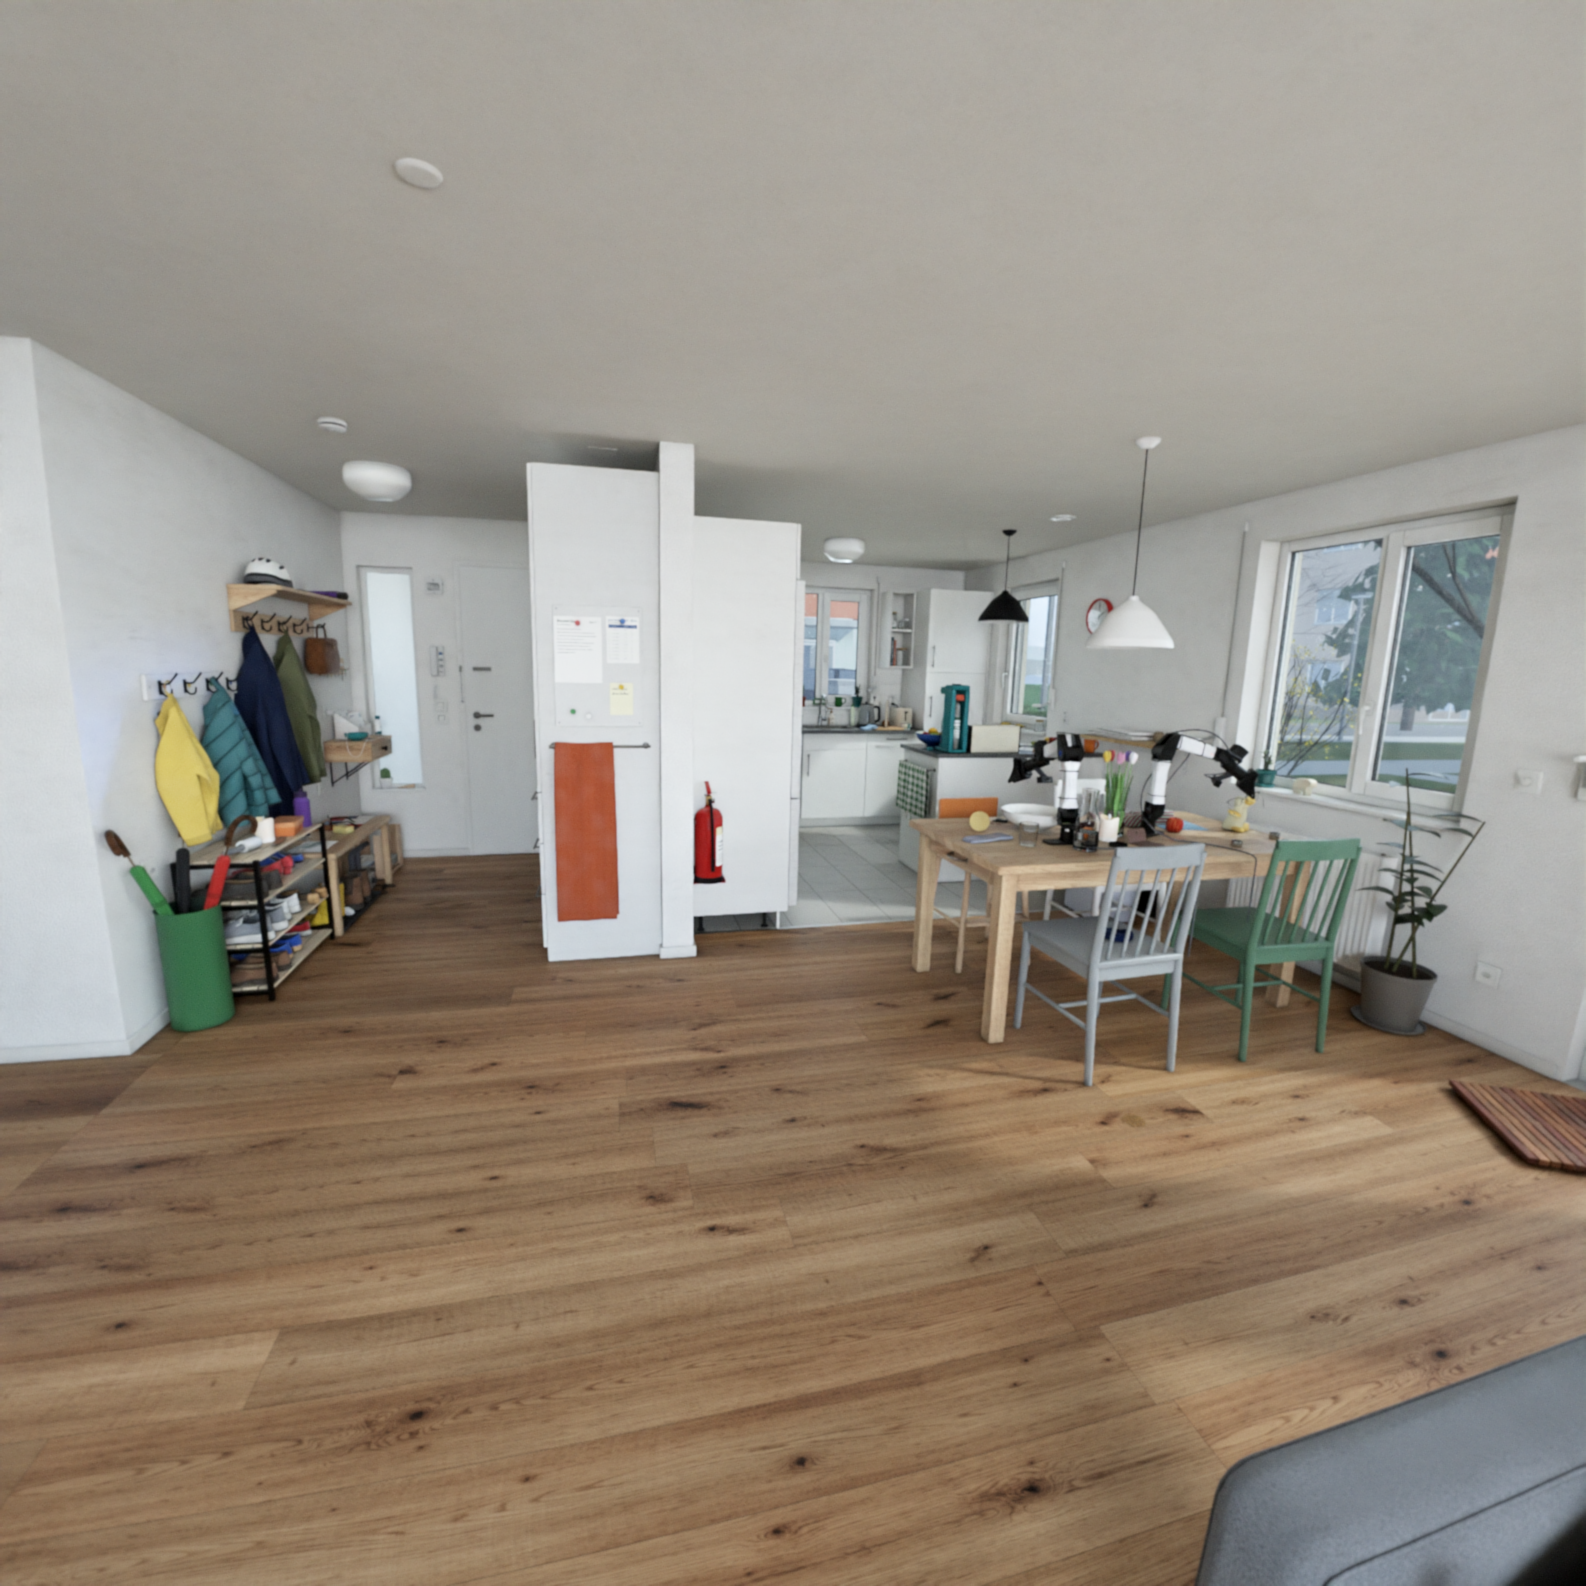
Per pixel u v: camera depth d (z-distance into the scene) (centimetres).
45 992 247.2
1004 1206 197.0
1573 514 254.1
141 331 210.7
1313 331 195.9
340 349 225.0
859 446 318.2
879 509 444.2
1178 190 140.6
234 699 339.7
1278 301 181.1
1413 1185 205.8
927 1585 111.9
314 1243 176.6
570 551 321.5
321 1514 118.4
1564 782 259.5
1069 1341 156.2
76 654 235.6
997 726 495.4
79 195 145.6
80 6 100.7
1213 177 136.1
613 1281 169.4
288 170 139.6
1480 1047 286.1
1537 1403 82.2
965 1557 115.8
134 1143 209.5
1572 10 94.7
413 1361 147.2
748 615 370.5
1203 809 429.1
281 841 320.3
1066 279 175.9
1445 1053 281.3
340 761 452.1
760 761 386.1
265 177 141.6
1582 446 250.4
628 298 191.6
